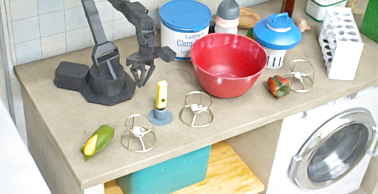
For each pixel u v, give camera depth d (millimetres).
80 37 2470
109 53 2263
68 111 2219
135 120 2209
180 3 2506
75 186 2127
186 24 2394
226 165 2726
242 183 2652
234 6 2451
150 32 2006
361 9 2903
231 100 2332
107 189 2571
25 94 2430
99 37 2219
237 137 2742
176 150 2119
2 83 2423
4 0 2206
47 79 2345
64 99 2266
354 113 2698
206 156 2546
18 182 2017
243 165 2733
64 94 2287
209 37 2390
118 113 2230
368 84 2498
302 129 2612
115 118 2209
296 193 2922
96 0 2403
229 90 2247
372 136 2863
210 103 2194
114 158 2061
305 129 2624
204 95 2342
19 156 2104
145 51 1990
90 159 2049
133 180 2417
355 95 2616
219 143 2827
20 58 2385
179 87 2367
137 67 1997
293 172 2729
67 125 2164
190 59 2495
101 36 2224
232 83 2211
